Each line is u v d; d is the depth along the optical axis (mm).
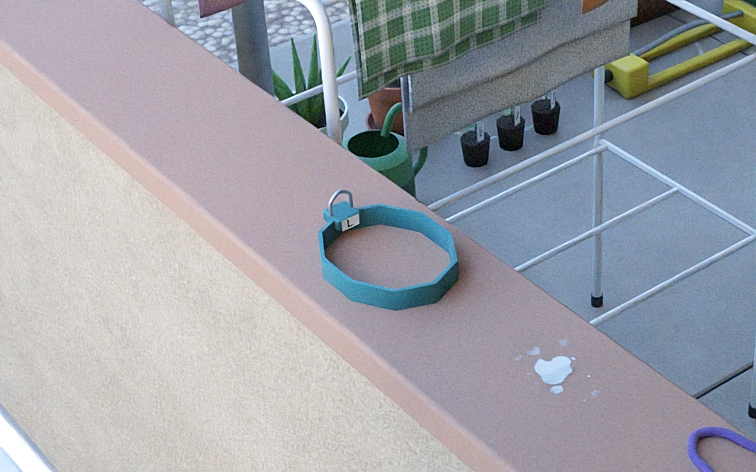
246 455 1991
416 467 1617
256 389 1882
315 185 1755
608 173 3355
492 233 3217
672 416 1438
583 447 1414
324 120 3352
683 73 3629
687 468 1387
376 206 1679
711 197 3267
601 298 3008
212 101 1905
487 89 2353
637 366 1493
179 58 1989
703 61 3648
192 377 2041
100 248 2136
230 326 1873
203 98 1911
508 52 2309
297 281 1624
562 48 2401
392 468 1664
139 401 2249
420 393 1484
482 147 3372
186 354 2026
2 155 2327
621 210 3251
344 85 3694
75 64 1992
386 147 3269
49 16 2094
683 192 2685
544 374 1491
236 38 2468
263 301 1768
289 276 1632
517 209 3275
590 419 1442
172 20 2206
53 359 2514
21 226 2383
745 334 2931
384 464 1676
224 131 1852
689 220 3211
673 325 2962
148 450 2301
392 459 1655
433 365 1512
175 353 2057
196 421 2091
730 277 3062
